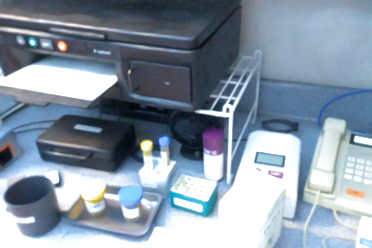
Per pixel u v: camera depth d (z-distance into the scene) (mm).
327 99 982
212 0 820
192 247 670
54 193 707
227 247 631
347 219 724
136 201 696
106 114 1085
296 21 925
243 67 1037
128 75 683
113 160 843
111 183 829
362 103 958
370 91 944
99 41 696
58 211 728
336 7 880
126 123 922
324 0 880
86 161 861
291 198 692
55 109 1117
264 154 781
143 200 773
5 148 902
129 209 705
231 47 858
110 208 761
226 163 876
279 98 1026
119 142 858
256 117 1046
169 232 700
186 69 659
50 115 1088
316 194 740
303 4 899
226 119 1042
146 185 785
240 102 1074
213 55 734
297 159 778
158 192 783
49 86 719
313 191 740
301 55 965
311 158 883
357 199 728
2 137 866
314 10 899
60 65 808
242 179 631
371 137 834
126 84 726
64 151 863
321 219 725
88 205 727
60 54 745
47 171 873
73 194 804
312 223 717
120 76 721
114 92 748
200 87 692
